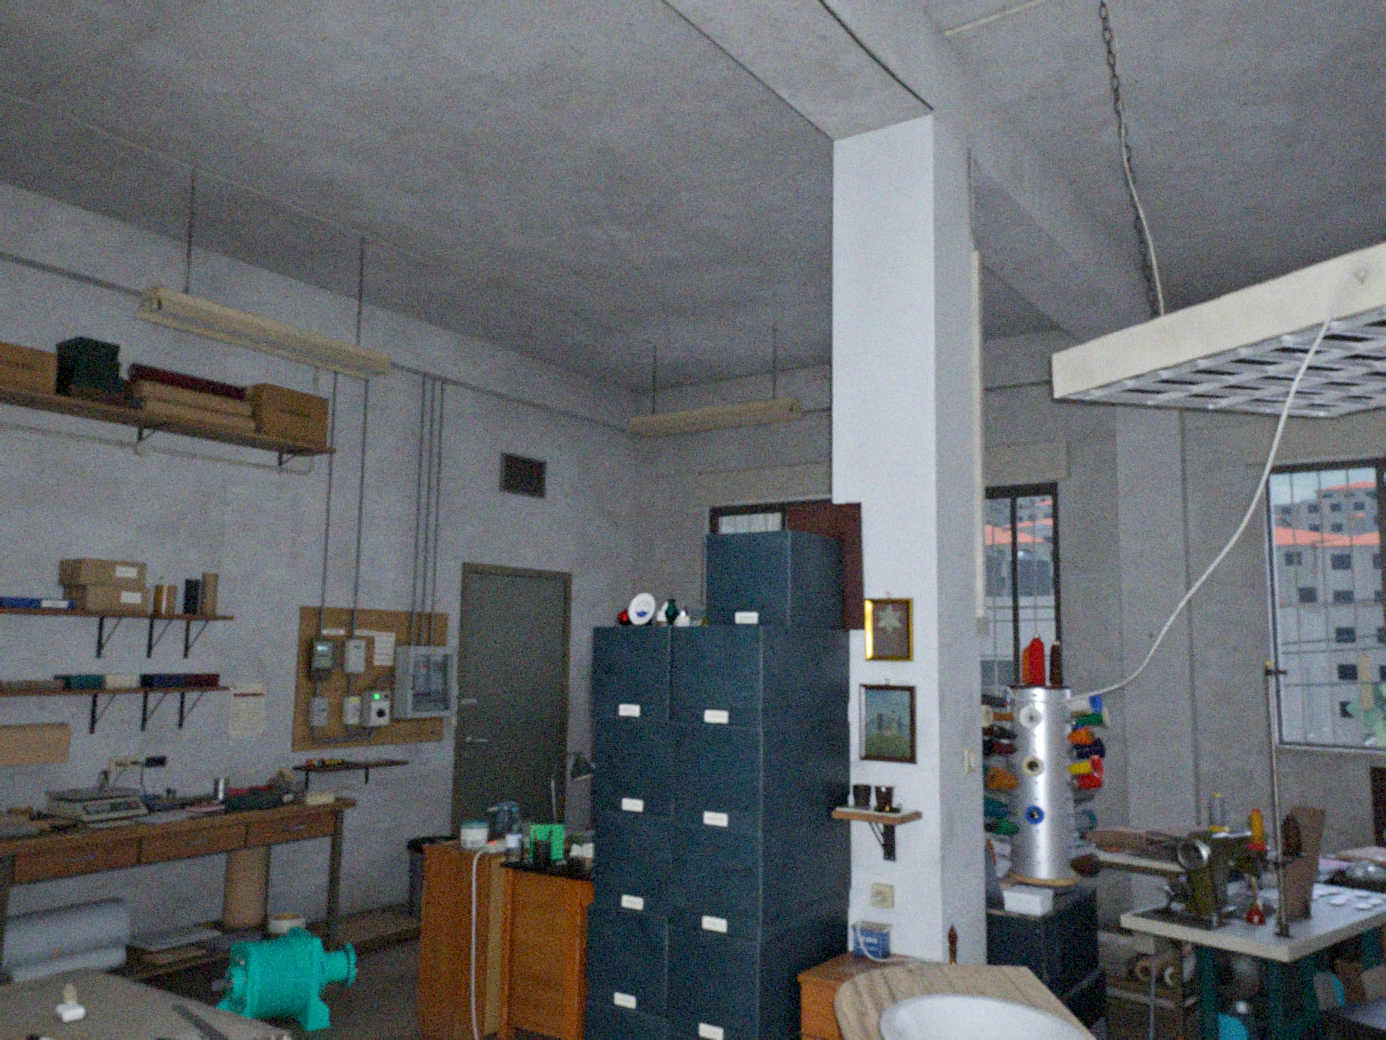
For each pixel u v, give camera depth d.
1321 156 4.644
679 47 3.862
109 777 5.263
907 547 3.515
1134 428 6.726
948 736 3.455
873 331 3.668
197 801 5.641
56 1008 2.431
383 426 6.967
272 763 6.200
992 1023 2.470
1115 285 5.507
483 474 7.656
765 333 7.266
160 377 5.575
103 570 5.269
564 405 8.212
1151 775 6.463
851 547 3.560
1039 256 4.913
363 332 6.732
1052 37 3.775
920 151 3.643
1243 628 6.402
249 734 6.093
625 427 8.803
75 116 4.469
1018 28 3.723
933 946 3.331
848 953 3.361
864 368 3.672
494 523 7.716
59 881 5.261
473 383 7.461
